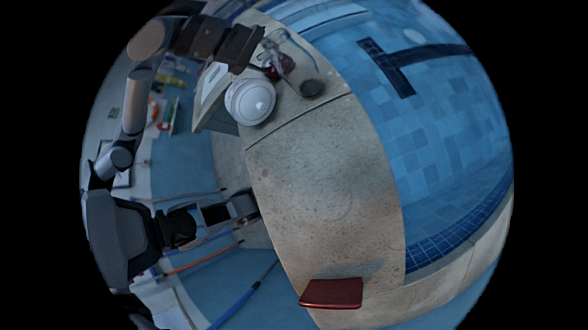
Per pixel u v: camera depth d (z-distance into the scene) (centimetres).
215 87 38.2
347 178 20.0
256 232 145.6
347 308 12.5
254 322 31.4
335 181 20.9
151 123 77.4
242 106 18.8
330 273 21.9
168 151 108.5
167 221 24.7
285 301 47.4
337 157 20.5
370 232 18.5
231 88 17.5
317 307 14.9
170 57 72.6
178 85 115.0
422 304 9.3
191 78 144.8
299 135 23.2
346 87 18.4
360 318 17.8
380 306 15.9
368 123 17.7
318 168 22.1
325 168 21.5
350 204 20.0
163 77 76.1
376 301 16.6
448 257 10.3
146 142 75.0
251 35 11.0
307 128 22.4
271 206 26.9
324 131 21.1
